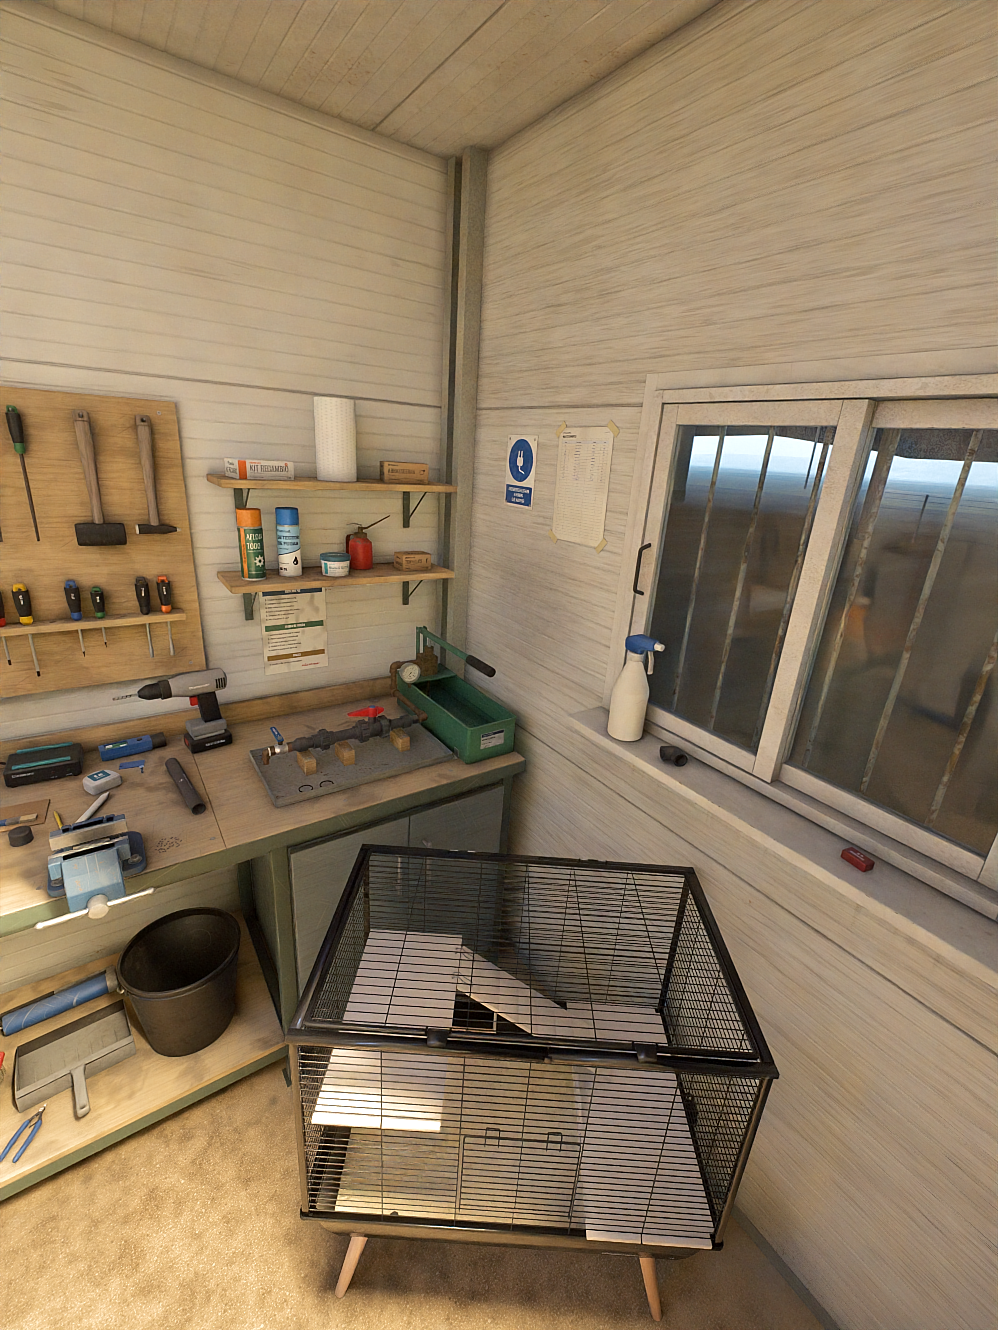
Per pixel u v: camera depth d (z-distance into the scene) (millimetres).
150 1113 1489
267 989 1817
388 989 1233
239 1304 1283
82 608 1567
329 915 1586
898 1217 1134
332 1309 1285
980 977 847
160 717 1762
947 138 844
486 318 1800
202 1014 1572
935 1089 1044
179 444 1574
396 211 1713
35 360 1380
